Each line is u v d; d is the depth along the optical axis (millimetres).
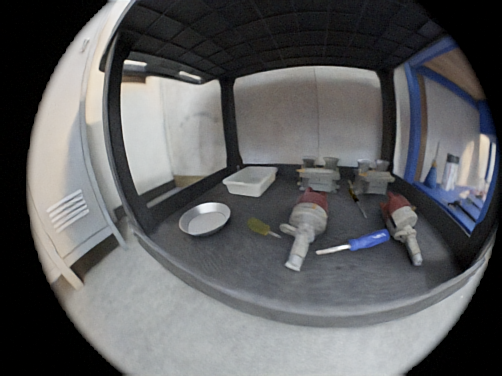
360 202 391
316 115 599
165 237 291
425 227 193
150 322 149
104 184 500
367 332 123
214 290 137
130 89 549
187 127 875
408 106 379
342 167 604
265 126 705
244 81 636
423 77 243
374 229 262
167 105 865
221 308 252
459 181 279
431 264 99
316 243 264
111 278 215
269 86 612
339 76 478
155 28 115
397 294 98
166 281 303
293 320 112
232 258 243
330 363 83
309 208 258
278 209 412
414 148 375
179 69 419
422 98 309
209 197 525
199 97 755
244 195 524
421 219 226
